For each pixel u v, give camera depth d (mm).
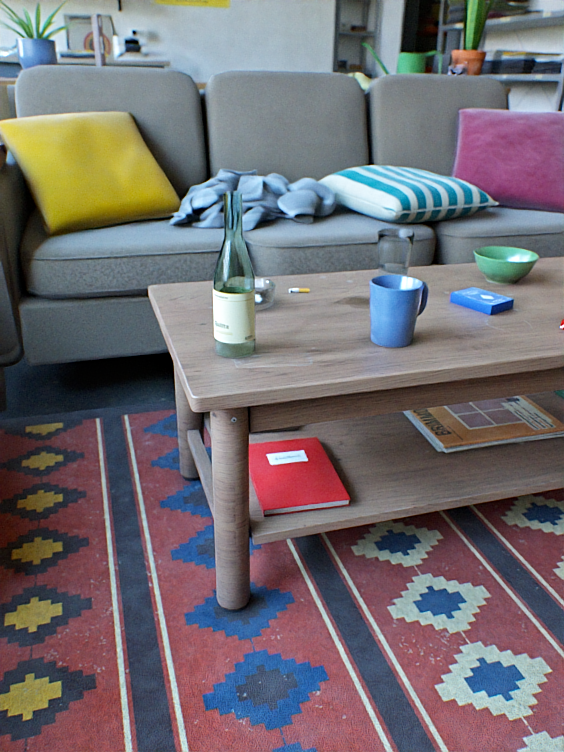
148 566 1158
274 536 1020
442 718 892
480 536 1251
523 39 4984
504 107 2335
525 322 1124
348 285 1308
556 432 1302
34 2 4657
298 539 1234
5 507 1309
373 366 939
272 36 5214
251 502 1086
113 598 1086
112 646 994
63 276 1546
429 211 1812
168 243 1609
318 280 1337
